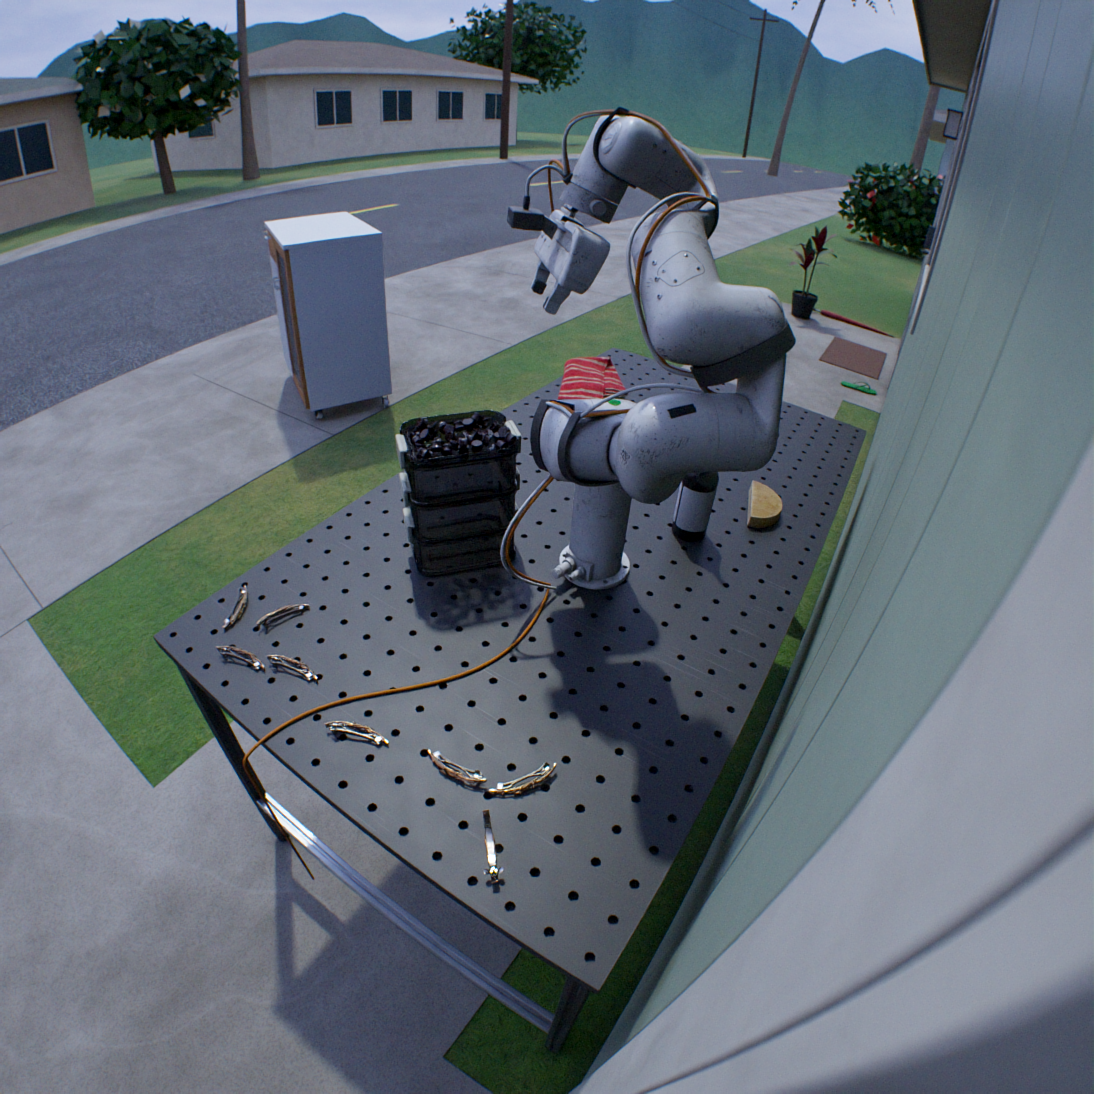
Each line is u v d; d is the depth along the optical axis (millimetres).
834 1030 84
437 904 1251
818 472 1420
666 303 562
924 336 1098
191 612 932
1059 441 140
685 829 713
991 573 167
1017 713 80
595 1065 873
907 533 400
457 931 1206
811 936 131
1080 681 63
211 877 1222
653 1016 505
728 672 919
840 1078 72
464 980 1123
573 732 820
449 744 791
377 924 1199
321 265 2474
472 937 1199
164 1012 965
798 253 4774
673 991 472
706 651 951
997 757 80
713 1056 151
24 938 1001
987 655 105
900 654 262
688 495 1111
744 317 558
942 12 2755
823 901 138
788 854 307
